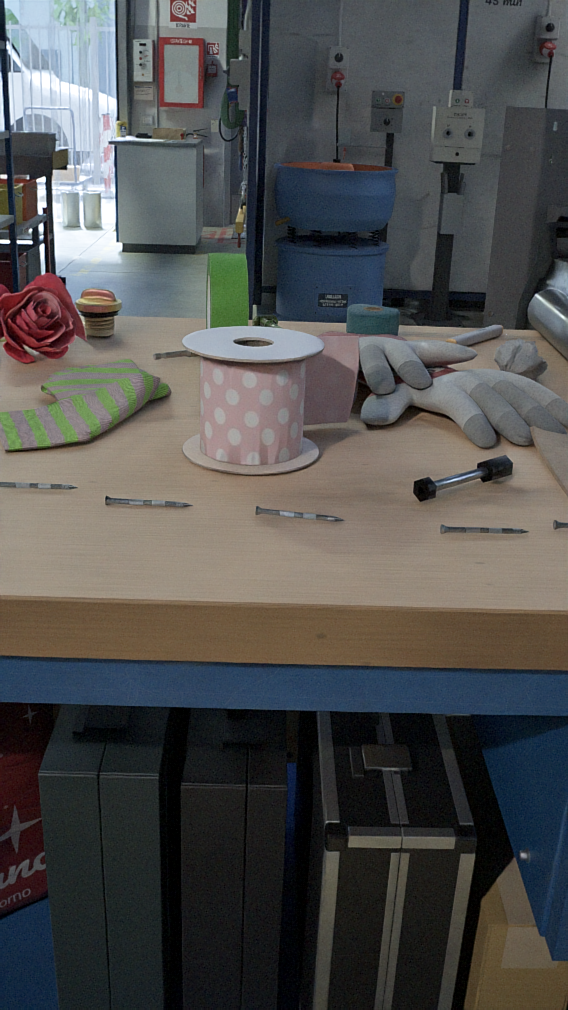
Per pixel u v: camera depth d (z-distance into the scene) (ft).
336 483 2.416
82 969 3.177
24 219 17.638
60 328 3.353
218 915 3.174
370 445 2.686
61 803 2.911
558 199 8.728
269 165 17.921
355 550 2.066
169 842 3.257
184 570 1.952
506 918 2.672
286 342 2.486
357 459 2.580
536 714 1.998
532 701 1.985
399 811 2.624
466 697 1.979
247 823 3.029
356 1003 2.772
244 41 15.527
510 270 8.963
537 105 17.545
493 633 1.869
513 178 8.682
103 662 1.940
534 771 2.433
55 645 1.871
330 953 2.690
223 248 25.579
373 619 1.855
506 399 2.855
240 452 2.460
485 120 17.642
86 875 3.020
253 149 15.400
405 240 18.464
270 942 3.222
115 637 1.865
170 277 21.372
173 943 3.596
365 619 1.854
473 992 2.789
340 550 2.063
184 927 3.194
